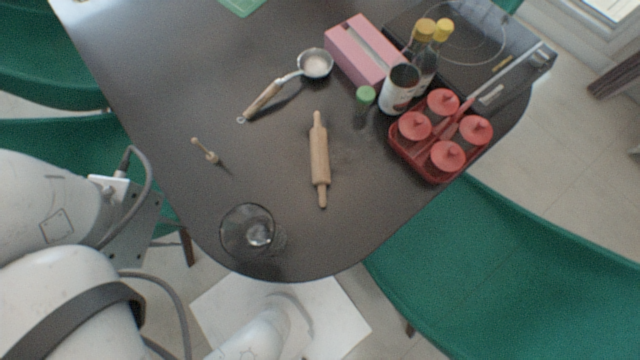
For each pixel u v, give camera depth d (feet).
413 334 3.681
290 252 1.815
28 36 3.366
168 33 2.478
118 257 0.945
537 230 2.431
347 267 1.781
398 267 2.683
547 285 2.273
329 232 1.858
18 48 3.238
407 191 1.951
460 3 2.298
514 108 2.177
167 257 4.155
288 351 1.829
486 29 2.198
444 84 2.061
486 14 2.254
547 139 4.776
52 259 0.550
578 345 1.705
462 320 2.430
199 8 2.581
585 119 4.907
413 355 3.691
